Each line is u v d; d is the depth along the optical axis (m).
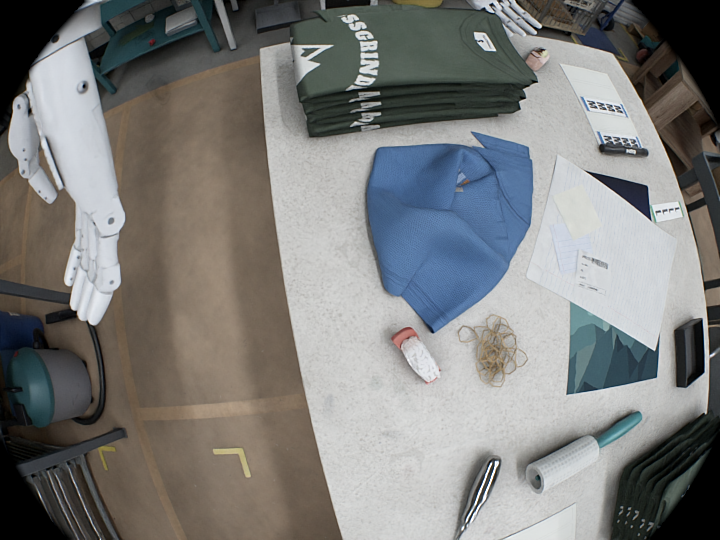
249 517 1.196
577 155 0.463
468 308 0.422
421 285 0.429
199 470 1.223
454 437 0.406
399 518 0.389
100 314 0.161
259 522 1.194
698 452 0.283
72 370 1.105
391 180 0.444
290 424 1.262
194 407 1.262
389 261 0.412
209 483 1.216
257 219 1.369
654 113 1.213
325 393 0.413
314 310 0.427
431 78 0.368
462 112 0.444
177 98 1.459
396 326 0.425
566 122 0.471
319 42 0.378
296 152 0.455
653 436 0.398
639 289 0.433
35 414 0.826
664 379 0.413
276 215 0.442
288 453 1.245
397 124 0.460
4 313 0.999
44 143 0.090
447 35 0.381
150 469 1.213
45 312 1.301
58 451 0.765
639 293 0.432
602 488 0.388
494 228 0.436
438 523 0.387
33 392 0.829
